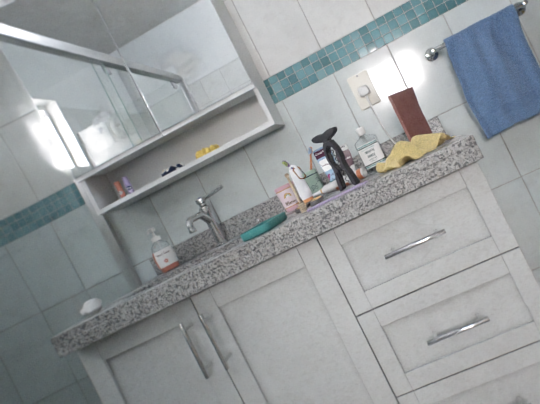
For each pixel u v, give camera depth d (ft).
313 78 4.764
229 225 4.961
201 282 3.373
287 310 3.463
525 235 4.658
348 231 3.319
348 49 4.691
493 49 4.243
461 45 4.309
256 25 4.784
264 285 3.439
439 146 3.423
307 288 3.426
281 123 4.702
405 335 3.368
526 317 3.247
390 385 3.428
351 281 3.352
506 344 3.258
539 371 3.274
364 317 3.366
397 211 3.260
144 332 3.598
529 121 4.544
